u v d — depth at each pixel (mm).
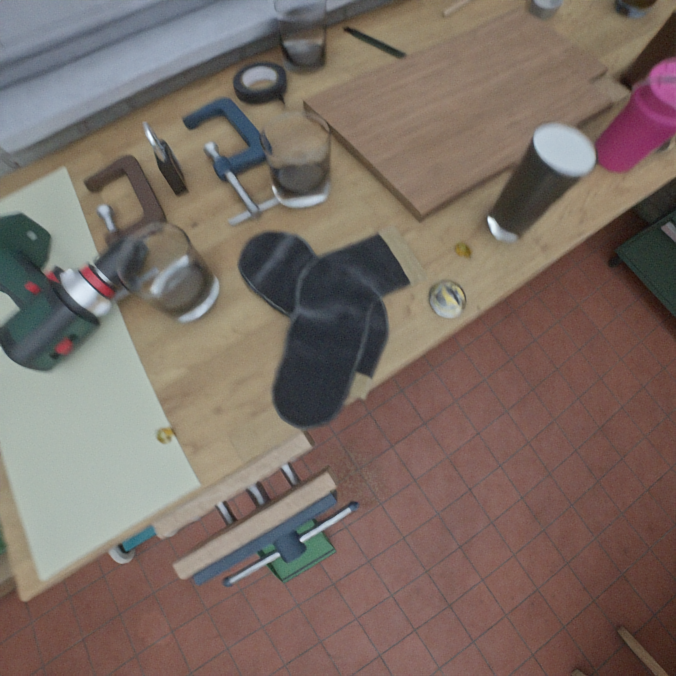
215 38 448
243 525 321
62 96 420
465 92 464
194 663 974
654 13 545
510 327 1290
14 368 369
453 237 408
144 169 453
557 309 1309
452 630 991
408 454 1166
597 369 1233
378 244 399
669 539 1050
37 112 412
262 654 980
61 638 998
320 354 351
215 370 366
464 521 1094
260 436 346
